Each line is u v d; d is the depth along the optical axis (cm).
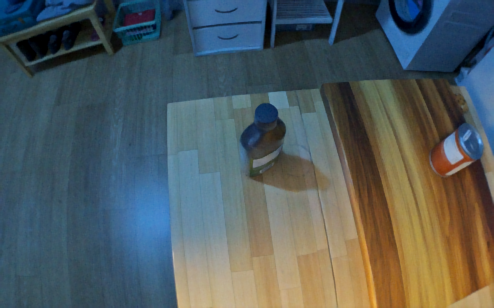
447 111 57.2
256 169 48.7
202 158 54.3
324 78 173.3
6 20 121.6
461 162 43.6
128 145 153.3
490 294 43.7
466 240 45.8
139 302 122.2
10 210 134.5
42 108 162.4
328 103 56.5
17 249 126.0
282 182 53.1
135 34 172.5
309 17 179.3
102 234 134.1
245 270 46.9
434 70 178.6
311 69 175.7
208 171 53.4
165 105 163.3
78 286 122.3
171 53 178.5
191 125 56.9
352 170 51.1
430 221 47.5
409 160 52.2
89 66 175.2
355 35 190.1
